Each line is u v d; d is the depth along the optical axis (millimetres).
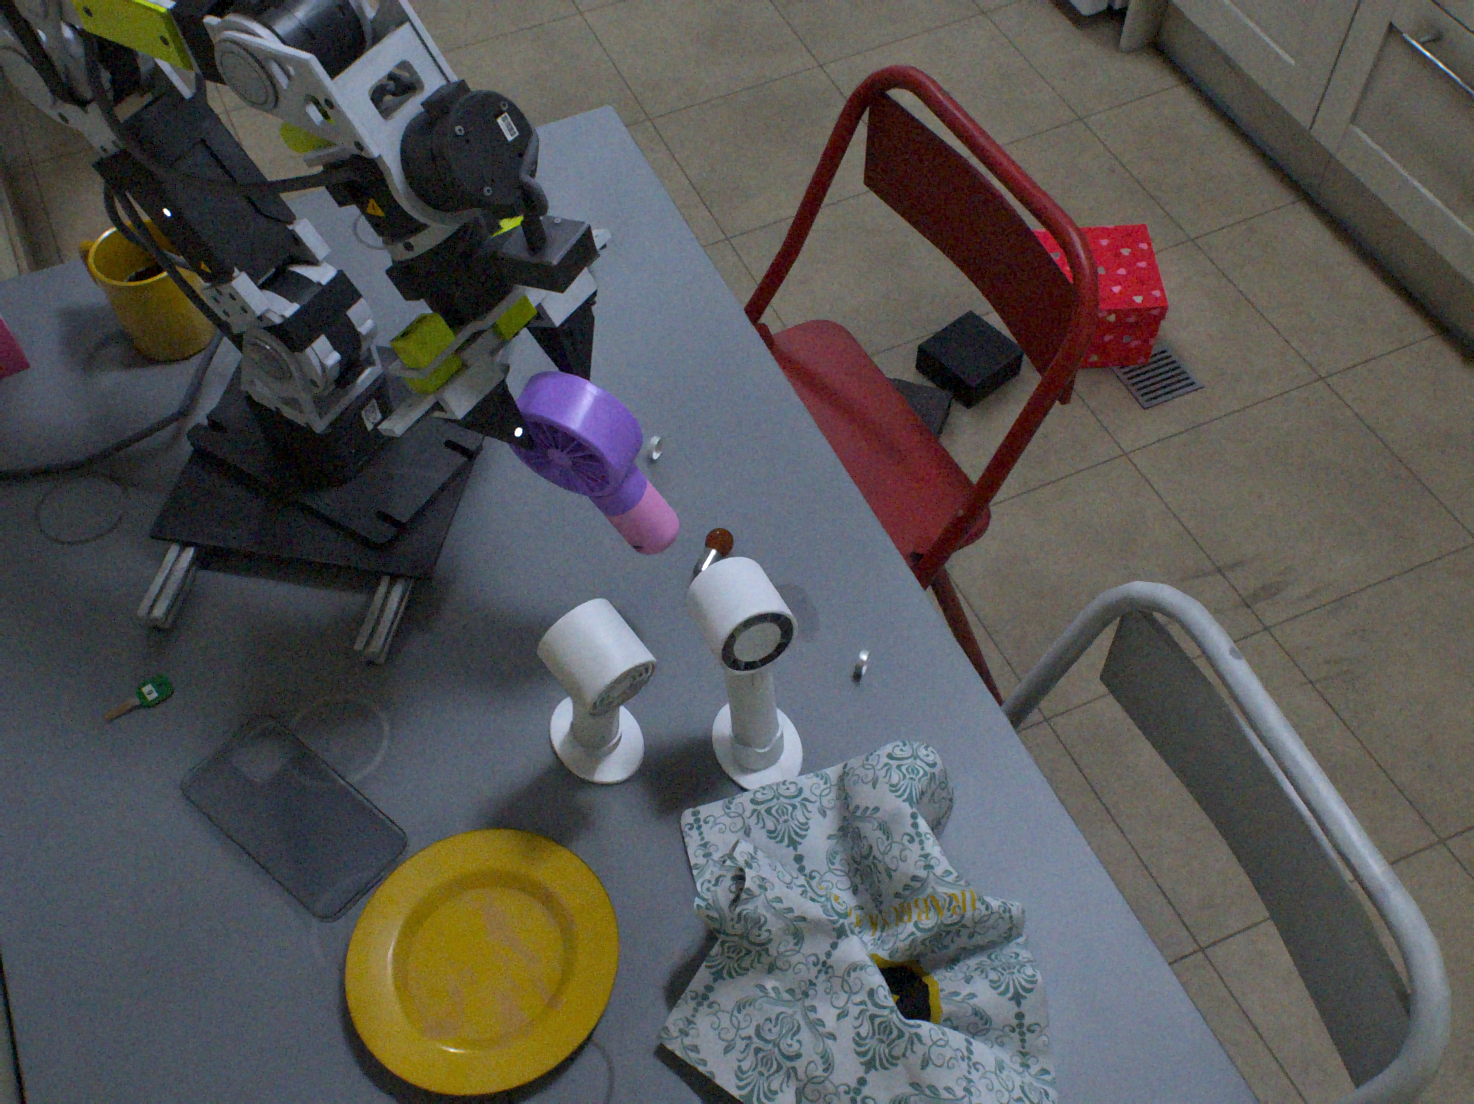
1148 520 2119
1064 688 1966
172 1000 1007
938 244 1552
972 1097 904
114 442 1286
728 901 951
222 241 1046
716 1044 958
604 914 1015
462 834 1050
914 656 1145
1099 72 2683
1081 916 1024
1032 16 2779
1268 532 2102
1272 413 2225
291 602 1187
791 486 1243
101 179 2579
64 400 1314
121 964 1022
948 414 2238
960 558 2089
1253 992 1734
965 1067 915
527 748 1107
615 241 1416
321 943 1026
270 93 844
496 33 2792
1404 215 2223
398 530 1192
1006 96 2654
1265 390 2251
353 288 1100
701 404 1297
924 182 1518
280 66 836
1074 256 1322
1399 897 967
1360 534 2097
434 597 1187
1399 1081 968
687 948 1017
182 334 1316
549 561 1204
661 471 1255
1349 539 2092
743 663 992
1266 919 1783
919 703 1121
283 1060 982
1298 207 2472
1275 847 1099
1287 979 1742
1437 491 2136
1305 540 2093
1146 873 1818
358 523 1184
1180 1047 974
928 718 1114
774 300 2386
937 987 973
